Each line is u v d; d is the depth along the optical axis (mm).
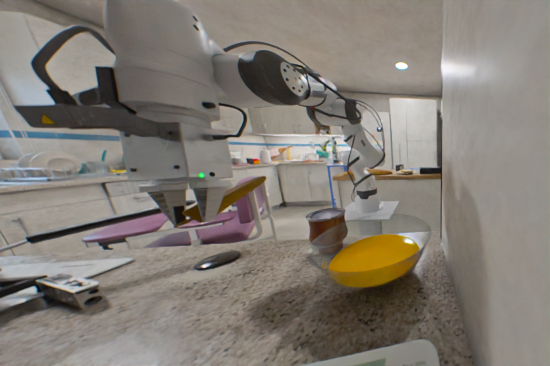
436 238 464
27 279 269
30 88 1323
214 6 1461
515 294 105
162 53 242
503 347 122
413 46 2003
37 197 1154
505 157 114
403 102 3211
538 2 80
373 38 1865
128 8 226
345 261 306
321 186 3326
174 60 250
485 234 151
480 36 152
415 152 3437
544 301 81
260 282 306
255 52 308
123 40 225
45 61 179
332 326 231
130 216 338
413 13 1522
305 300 270
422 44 1965
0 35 1243
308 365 175
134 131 229
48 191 1188
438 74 2732
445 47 327
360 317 243
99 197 1378
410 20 1604
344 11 1505
